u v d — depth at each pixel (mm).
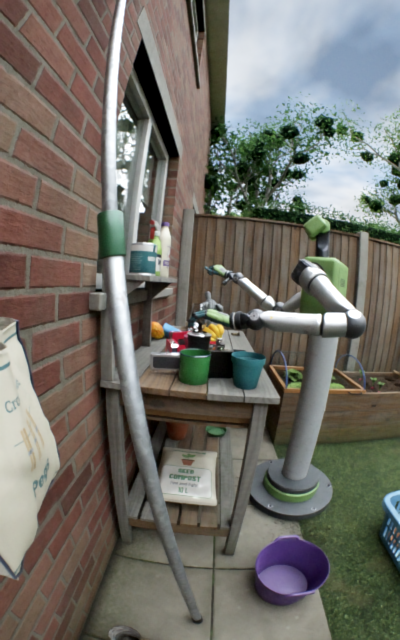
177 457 1230
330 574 716
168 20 787
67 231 547
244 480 828
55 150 423
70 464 601
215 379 894
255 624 515
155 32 703
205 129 3650
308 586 666
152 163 1767
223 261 2422
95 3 281
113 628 373
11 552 146
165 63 969
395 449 1675
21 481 186
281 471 1366
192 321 952
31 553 348
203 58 2273
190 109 1975
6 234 349
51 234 485
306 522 1084
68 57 327
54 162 433
